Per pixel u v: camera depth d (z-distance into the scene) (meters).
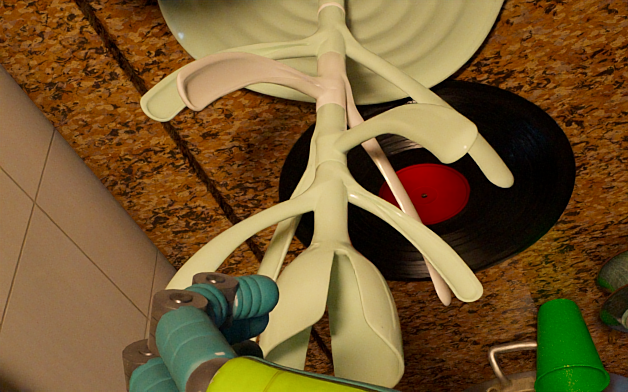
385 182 0.845
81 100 0.769
